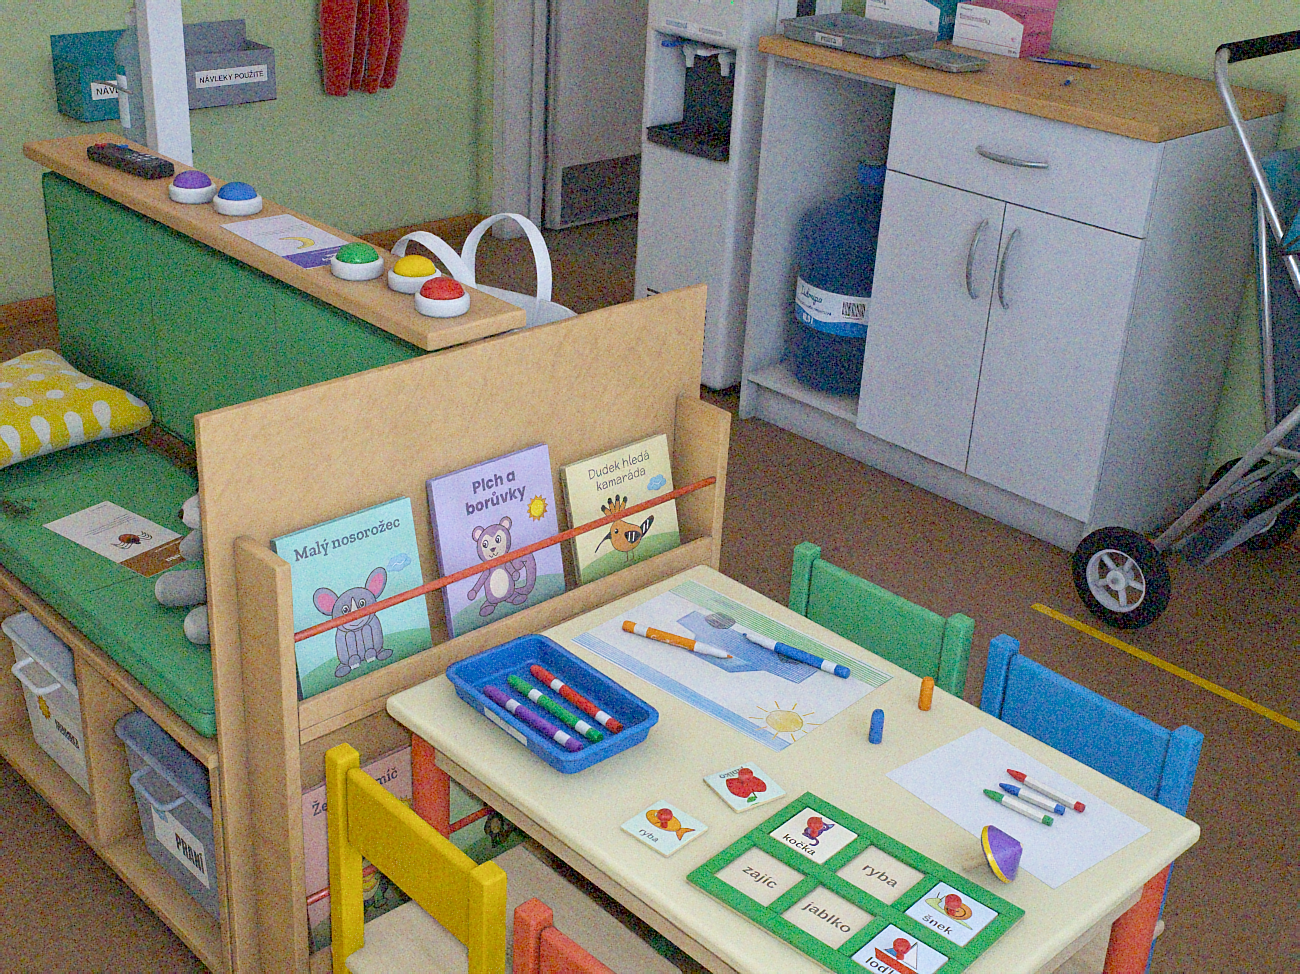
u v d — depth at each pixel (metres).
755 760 1.612
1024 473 3.125
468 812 1.997
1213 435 3.312
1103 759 1.744
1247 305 3.185
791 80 3.394
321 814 1.839
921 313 3.205
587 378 1.926
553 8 4.656
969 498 3.310
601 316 1.906
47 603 1.996
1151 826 1.549
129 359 2.336
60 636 1.963
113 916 2.085
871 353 3.326
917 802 1.563
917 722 1.690
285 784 1.702
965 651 1.861
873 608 1.934
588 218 5.003
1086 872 1.481
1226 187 2.969
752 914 1.390
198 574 1.922
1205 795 2.452
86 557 2.028
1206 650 2.847
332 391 1.665
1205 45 3.109
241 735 1.739
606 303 4.359
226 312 2.089
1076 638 2.860
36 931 2.054
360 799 1.538
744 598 1.909
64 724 2.157
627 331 1.946
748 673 1.758
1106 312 2.901
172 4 2.535
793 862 1.457
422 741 1.689
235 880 1.806
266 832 1.768
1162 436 3.147
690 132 3.686
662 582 1.934
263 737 1.711
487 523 1.854
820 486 3.377
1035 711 1.798
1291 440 2.656
